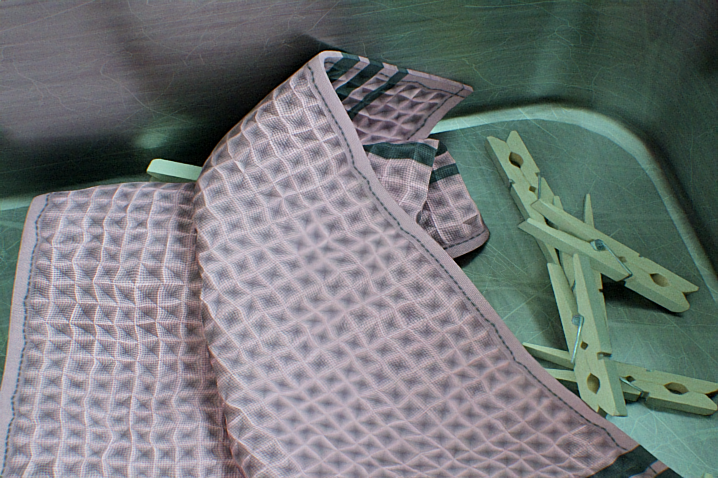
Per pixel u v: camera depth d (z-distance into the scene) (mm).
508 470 566
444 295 593
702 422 597
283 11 577
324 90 590
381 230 601
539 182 643
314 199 600
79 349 592
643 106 651
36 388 585
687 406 595
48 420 575
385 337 589
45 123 601
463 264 630
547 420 585
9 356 591
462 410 587
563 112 671
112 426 576
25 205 635
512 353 596
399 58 621
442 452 572
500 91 660
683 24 603
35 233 604
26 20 547
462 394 590
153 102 606
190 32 575
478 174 653
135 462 566
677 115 634
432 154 611
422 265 594
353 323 588
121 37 567
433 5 597
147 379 589
